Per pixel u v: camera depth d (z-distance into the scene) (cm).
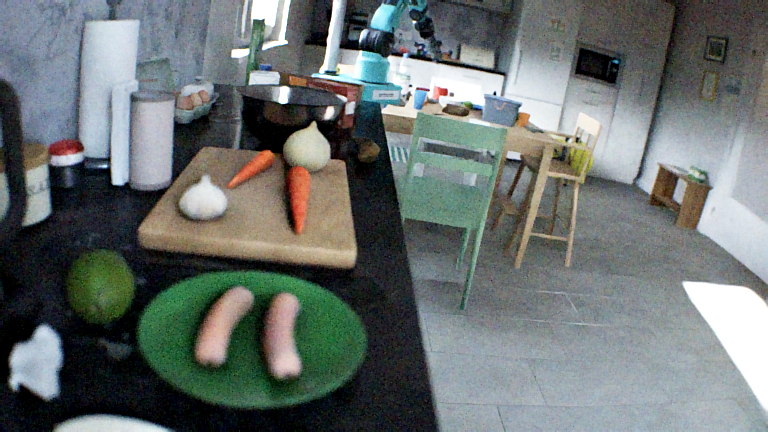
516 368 195.2
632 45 476.3
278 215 61.8
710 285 307.1
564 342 218.0
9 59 54.1
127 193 65.3
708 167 419.2
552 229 328.7
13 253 44.8
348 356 40.2
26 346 30.5
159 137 65.1
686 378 200.6
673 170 437.0
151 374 35.0
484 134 201.0
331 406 36.4
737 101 377.0
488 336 214.2
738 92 375.3
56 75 69.2
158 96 68.0
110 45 66.8
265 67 115.3
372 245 63.8
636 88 495.1
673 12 462.2
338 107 94.7
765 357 224.2
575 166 467.0
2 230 36.5
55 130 72.7
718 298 288.8
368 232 67.3
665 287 291.7
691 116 449.7
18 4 52.3
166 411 32.0
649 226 405.5
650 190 517.9
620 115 506.2
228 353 38.8
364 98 199.2
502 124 265.9
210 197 55.9
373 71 205.2
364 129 124.5
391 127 248.4
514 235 289.8
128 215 59.1
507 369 193.8
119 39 67.4
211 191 56.3
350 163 95.2
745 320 264.0
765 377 205.5
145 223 53.2
